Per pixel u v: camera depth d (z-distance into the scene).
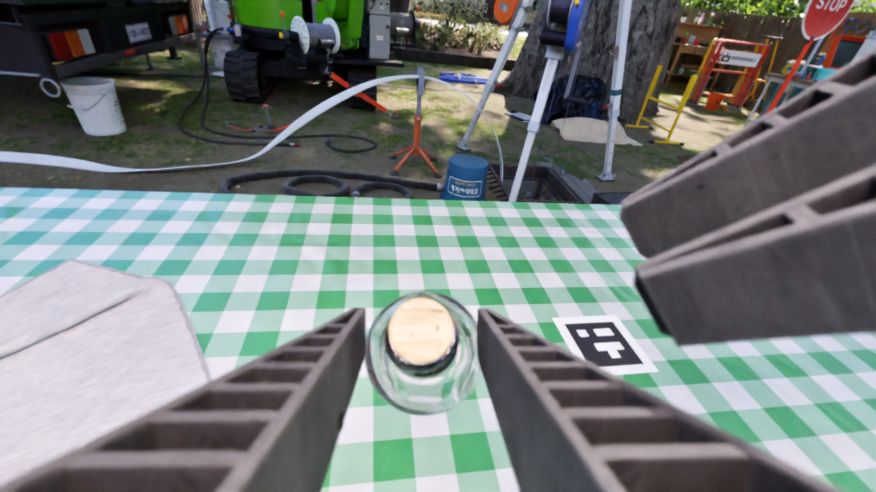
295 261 0.453
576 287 0.469
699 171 0.075
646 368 0.372
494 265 0.490
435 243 0.519
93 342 0.328
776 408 0.348
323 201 0.584
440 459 0.278
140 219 0.492
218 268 0.428
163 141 2.920
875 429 0.341
